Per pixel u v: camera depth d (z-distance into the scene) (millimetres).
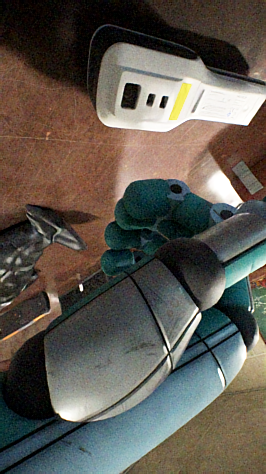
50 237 366
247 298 86
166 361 58
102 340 56
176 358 61
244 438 3373
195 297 64
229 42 227
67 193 339
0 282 359
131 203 111
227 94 228
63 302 761
